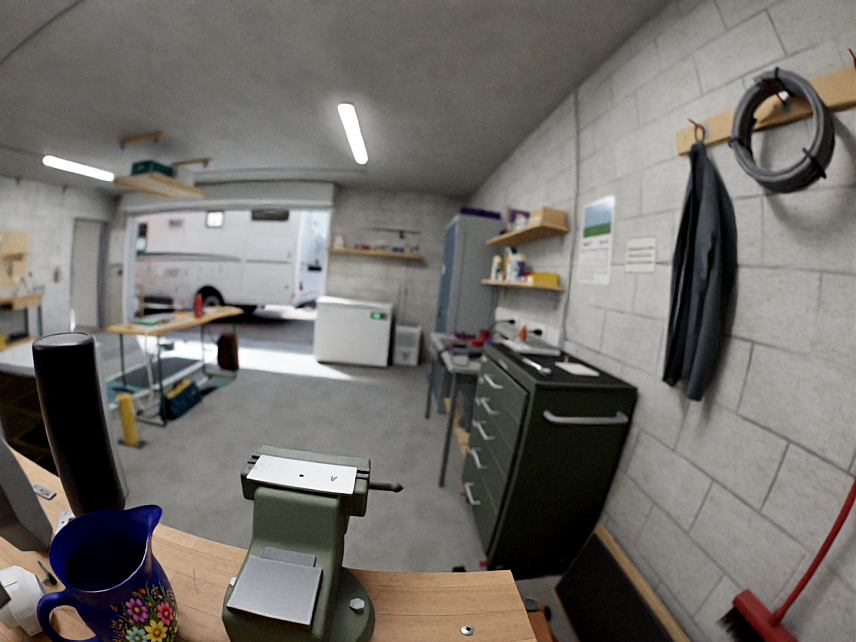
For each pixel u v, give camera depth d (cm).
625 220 123.3
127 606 13.2
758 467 51.9
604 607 83.0
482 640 24.5
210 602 23.8
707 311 69.0
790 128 36.7
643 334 111.3
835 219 30.3
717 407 71.3
